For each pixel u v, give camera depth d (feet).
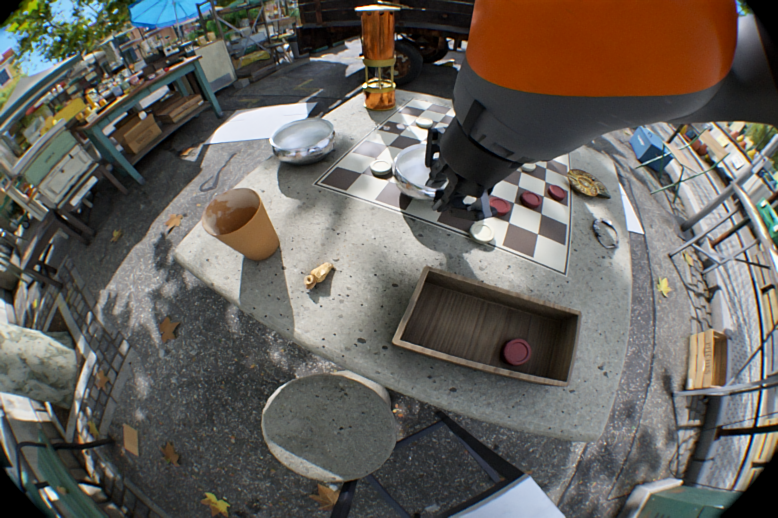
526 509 0.542
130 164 4.450
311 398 1.546
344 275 1.034
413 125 1.638
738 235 2.368
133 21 5.032
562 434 0.636
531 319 0.896
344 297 0.982
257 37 8.169
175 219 4.267
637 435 1.869
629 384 2.426
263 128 5.906
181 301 3.347
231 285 1.005
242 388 2.699
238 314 3.279
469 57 0.348
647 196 4.675
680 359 2.415
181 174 5.094
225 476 1.900
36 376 1.285
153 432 2.078
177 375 2.689
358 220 1.184
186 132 6.371
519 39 0.219
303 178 1.350
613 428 2.074
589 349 0.815
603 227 1.162
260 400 2.629
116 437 1.807
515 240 1.116
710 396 1.598
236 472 1.971
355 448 1.339
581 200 1.271
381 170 1.320
